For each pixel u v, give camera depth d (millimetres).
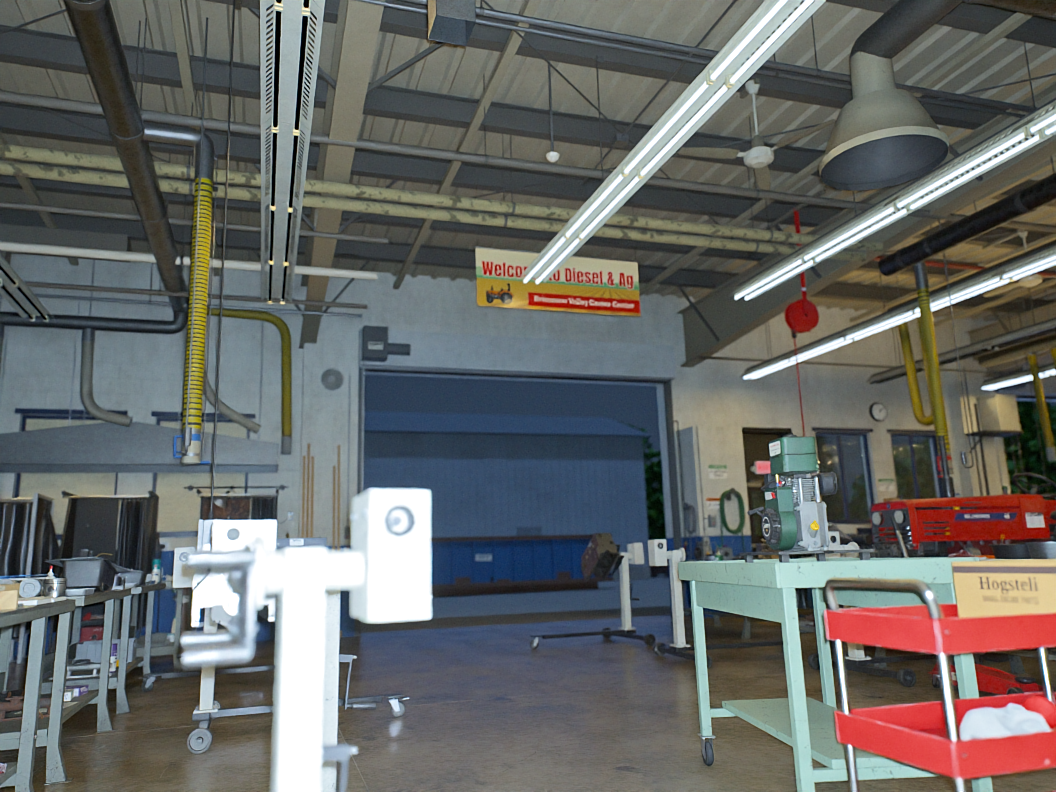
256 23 6579
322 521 11016
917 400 10810
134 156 6196
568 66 7264
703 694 3770
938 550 7420
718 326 12626
